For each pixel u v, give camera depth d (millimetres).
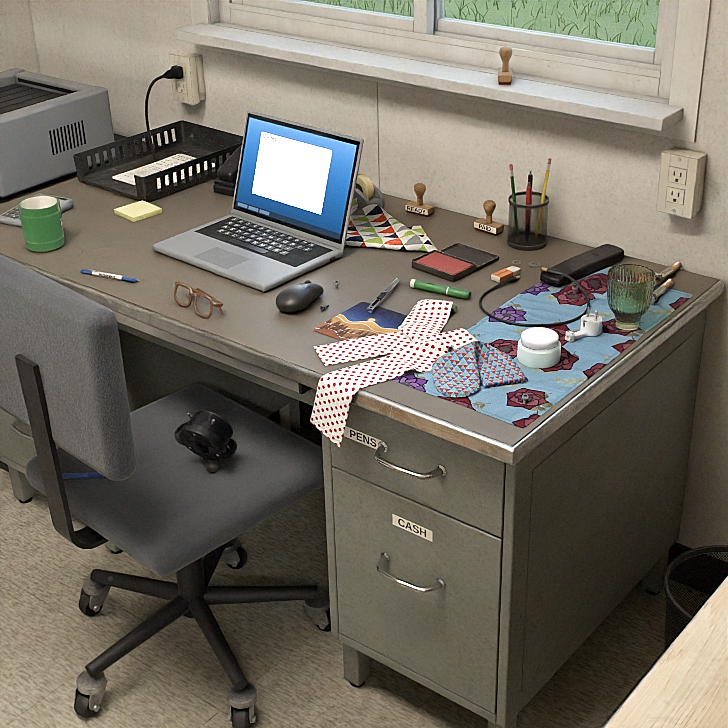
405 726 2294
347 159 2383
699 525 2560
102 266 2407
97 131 2993
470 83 2380
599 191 2392
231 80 2918
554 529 2029
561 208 2464
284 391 2126
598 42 2353
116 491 2199
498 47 2444
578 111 2248
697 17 2122
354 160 2372
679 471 2456
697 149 2226
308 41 2716
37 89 3080
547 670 2189
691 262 2326
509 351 2049
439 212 2626
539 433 1831
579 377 1964
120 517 2130
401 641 2195
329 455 2117
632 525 2324
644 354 2075
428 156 2629
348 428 2056
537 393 1921
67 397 1934
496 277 2296
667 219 2322
